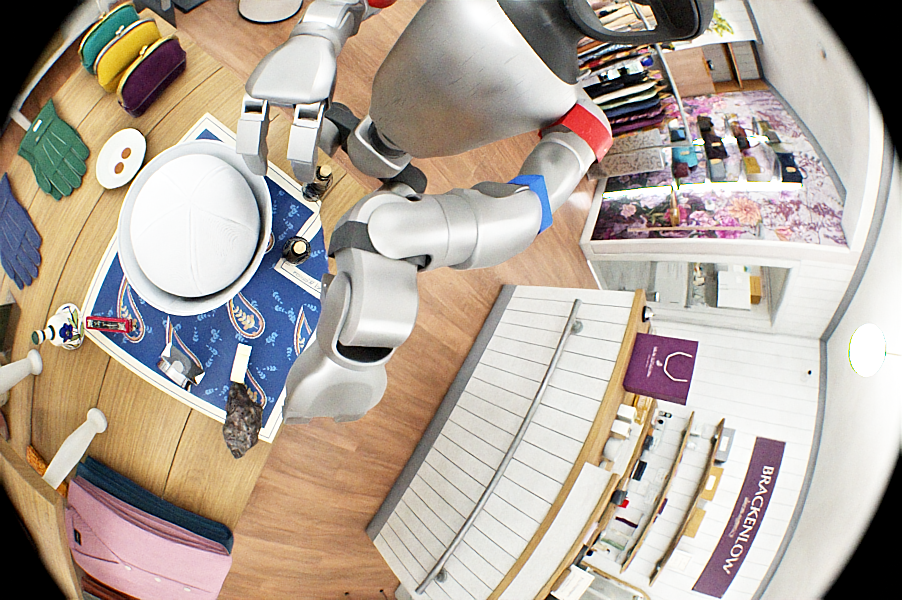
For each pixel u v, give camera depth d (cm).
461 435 137.7
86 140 12.5
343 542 125.3
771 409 125.8
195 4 42.1
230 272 27.5
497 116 27.6
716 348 199.8
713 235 148.2
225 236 24.1
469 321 168.5
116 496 15.5
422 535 112.0
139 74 12.8
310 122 20.0
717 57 158.8
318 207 40.9
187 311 25.0
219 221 22.9
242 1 53.6
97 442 17.3
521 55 20.1
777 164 96.3
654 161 191.1
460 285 161.7
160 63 14.9
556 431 106.2
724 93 178.6
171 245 19.5
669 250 185.3
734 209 139.0
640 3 10.9
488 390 144.0
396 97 30.8
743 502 103.8
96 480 13.5
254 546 92.1
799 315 114.1
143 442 23.9
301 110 19.0
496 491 106.1
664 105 118.2
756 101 133.7
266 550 96.0
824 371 85.7
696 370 207.2
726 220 142.5
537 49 19.4
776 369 136.6
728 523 103.4
